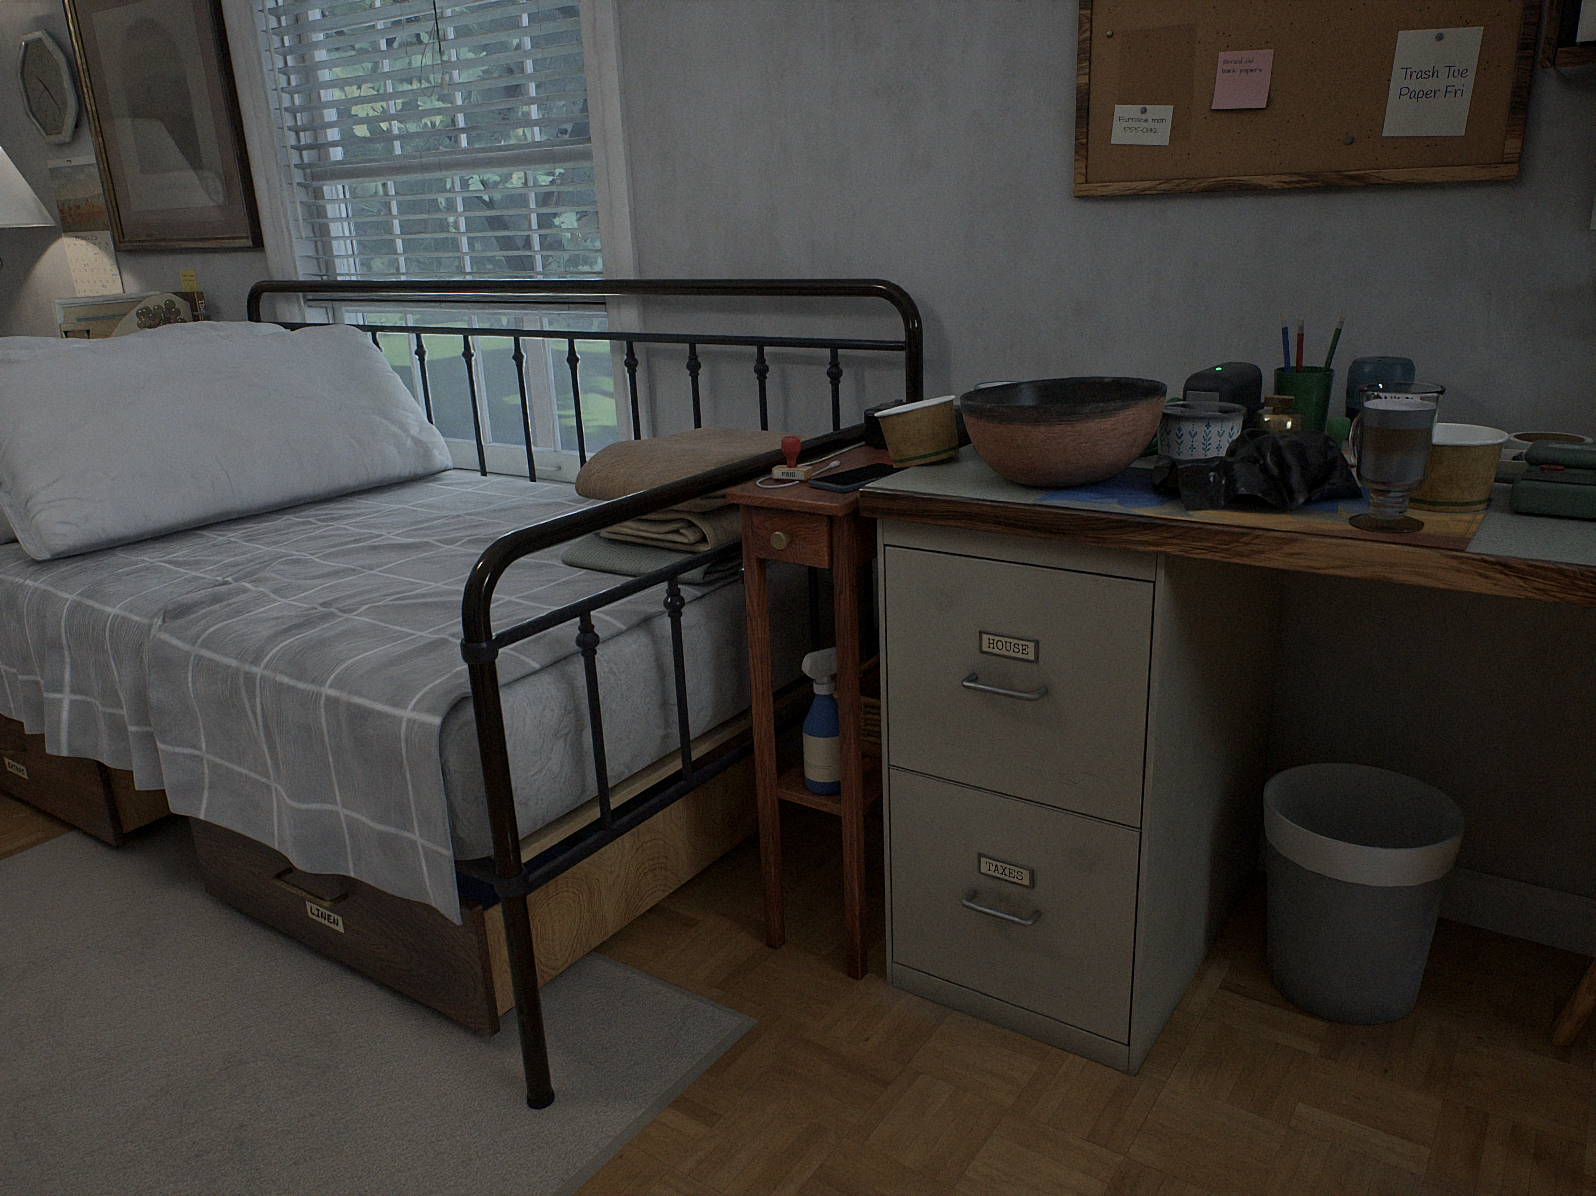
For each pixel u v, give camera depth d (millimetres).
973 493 1467
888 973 1764
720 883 2058
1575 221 1538
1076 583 1411
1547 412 1616
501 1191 1418
